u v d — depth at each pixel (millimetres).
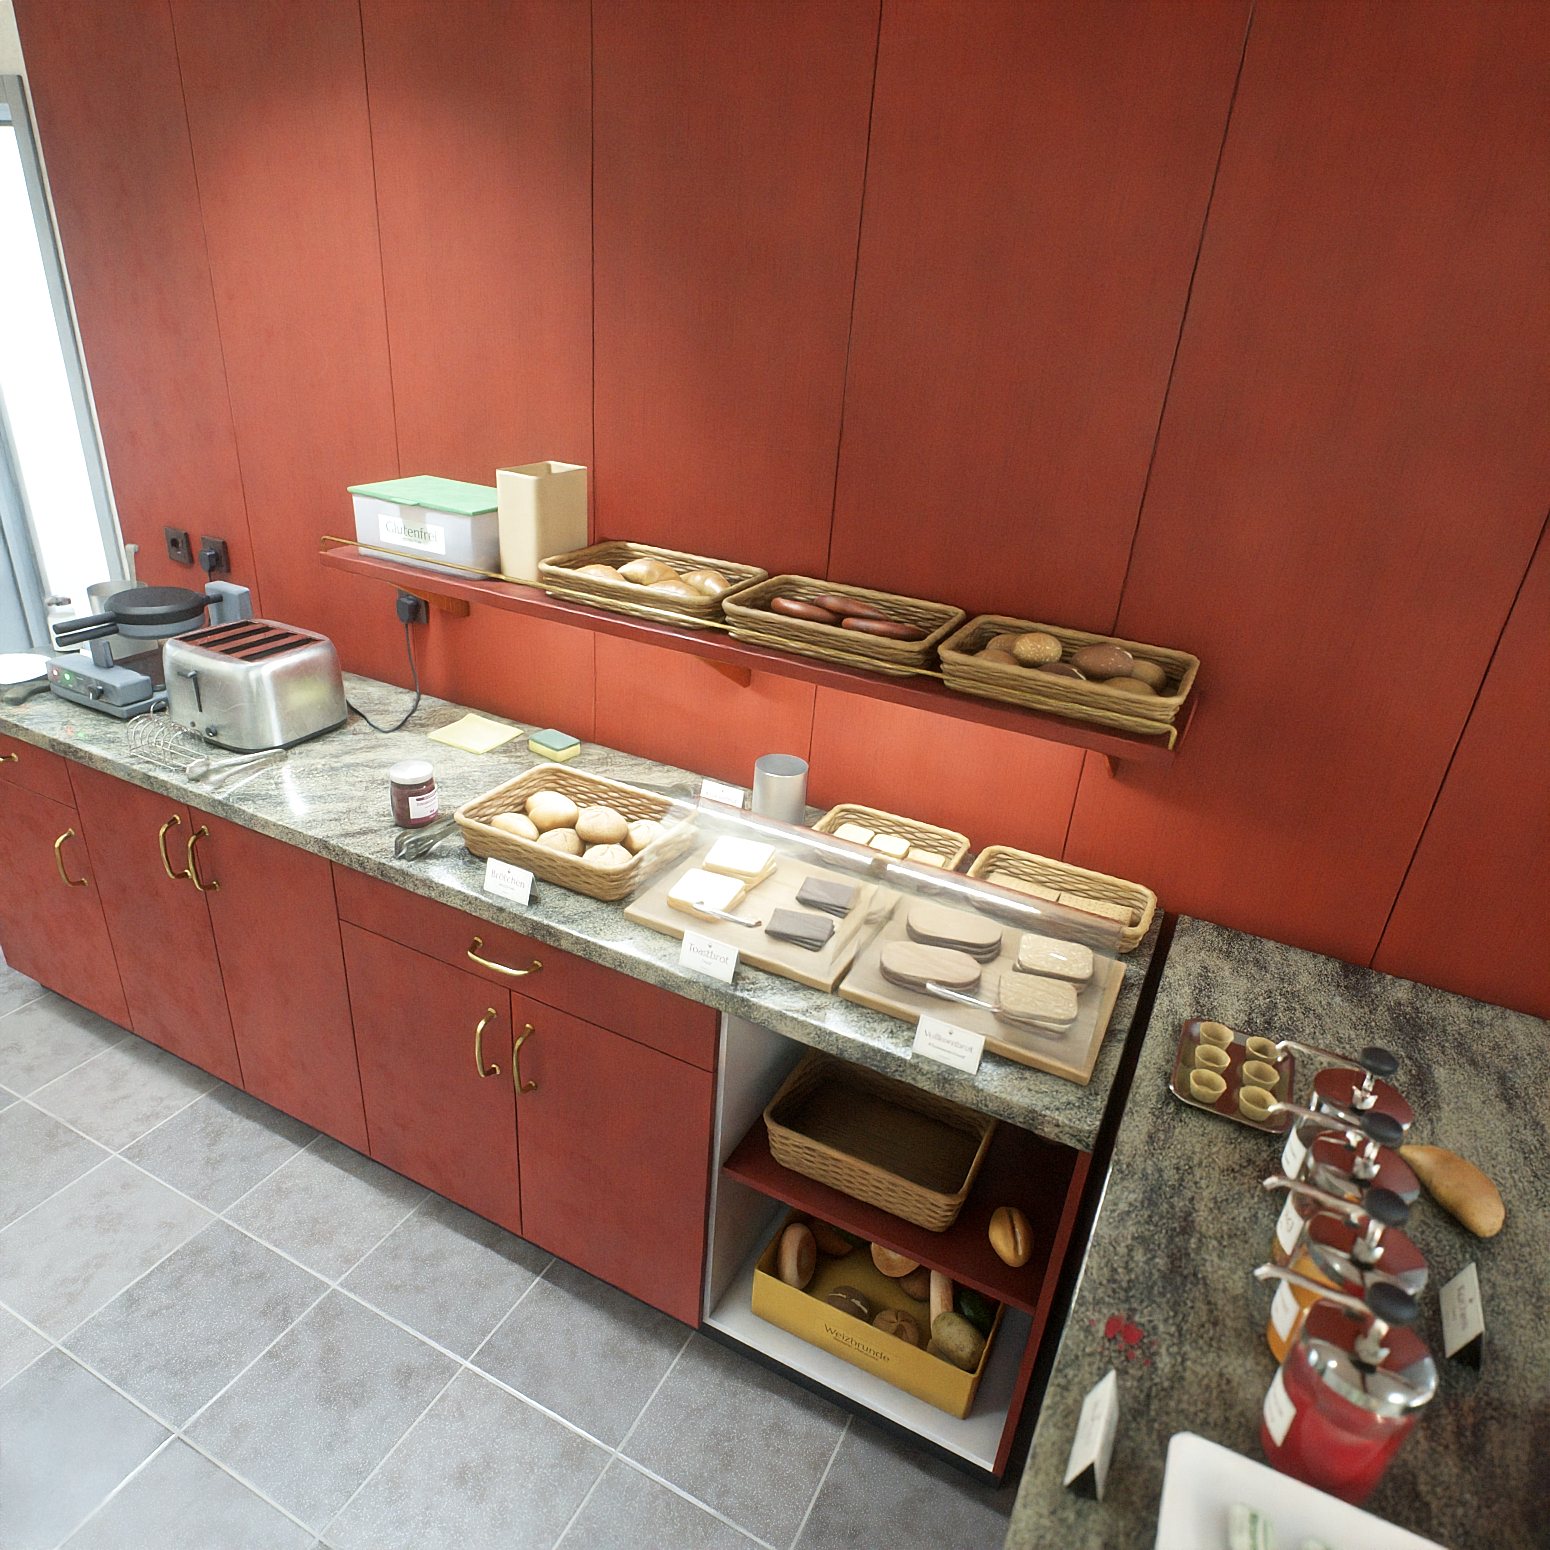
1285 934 1725
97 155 2293
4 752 2266
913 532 1762
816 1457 1793
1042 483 1637
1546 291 1282
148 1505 1649
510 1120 1911
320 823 1854
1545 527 1369
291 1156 2304
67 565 3588
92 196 2345
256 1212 2164
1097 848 1820
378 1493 1690
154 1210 2150
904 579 1800
